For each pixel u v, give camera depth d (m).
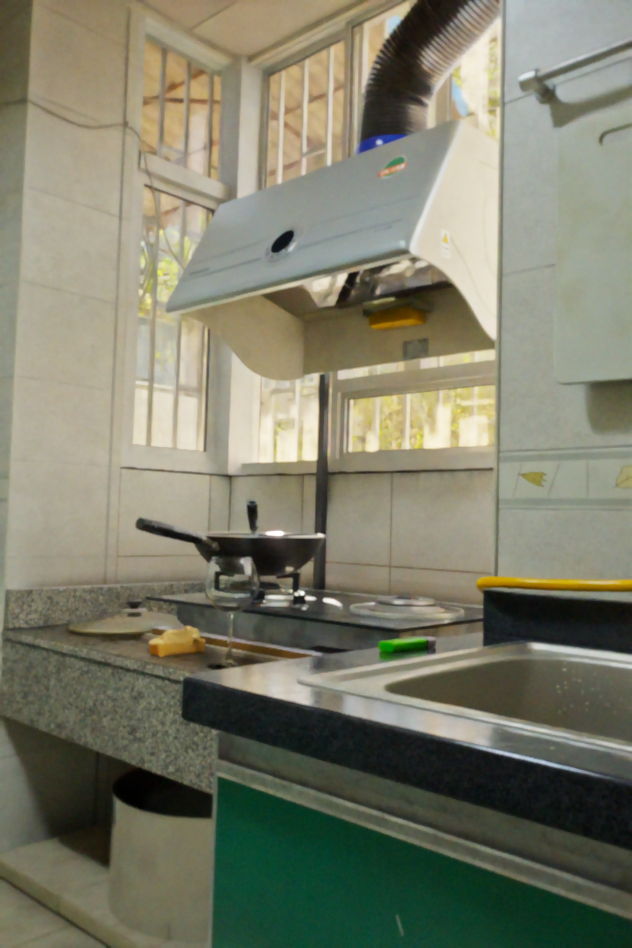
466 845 0.576
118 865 1.785
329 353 2.362
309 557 2.037
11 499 2.158
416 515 2.189
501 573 1.165
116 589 2.352
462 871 0.579
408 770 0.591
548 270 1.144
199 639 1.833
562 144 1.090
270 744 0.687
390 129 1.969
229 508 2.694
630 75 1.082
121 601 2.363
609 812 0.491
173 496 2.534
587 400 1.094
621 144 1.036
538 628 1.099
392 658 0.905
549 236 1.147
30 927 1.814
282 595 2.010
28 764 2.176
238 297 1.924
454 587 2.096
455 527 2.104
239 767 0.738
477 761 0.553
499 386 1.184
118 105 2.421
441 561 2.127
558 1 1.160
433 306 2.126
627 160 1.030
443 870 0.590
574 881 0.522
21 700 2.045
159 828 1.717
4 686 2.107
